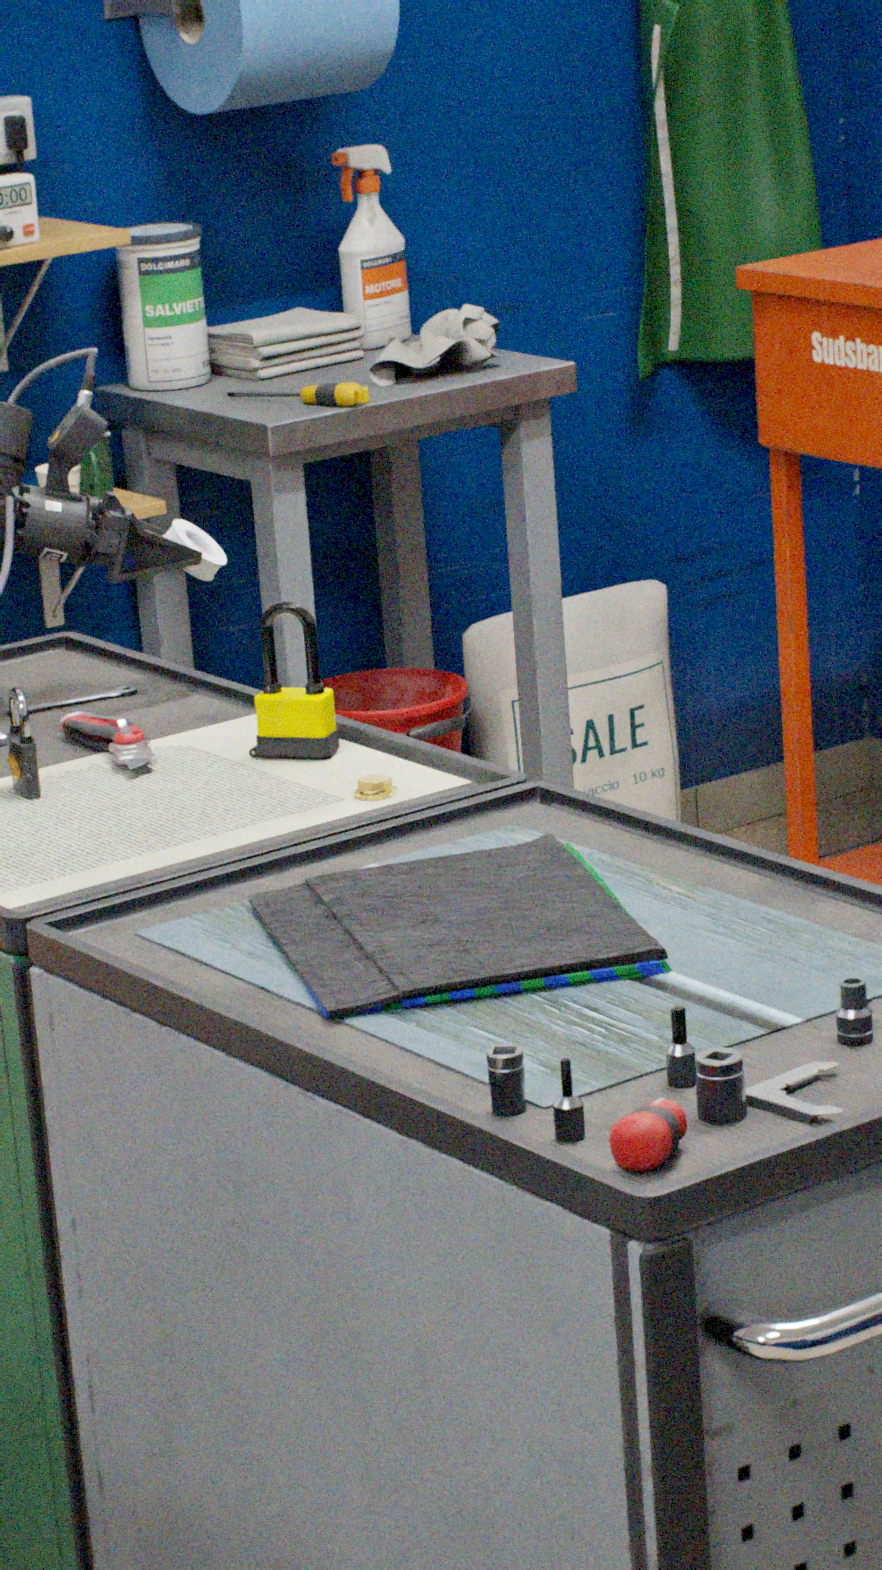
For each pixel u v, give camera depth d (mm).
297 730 3054
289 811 2932
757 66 5573
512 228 5497
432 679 5354
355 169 5211
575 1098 2251
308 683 3052
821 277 5036
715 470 5800
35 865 2846
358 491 5430
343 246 5217
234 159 5208
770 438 5207
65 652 3453
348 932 2604
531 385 5018
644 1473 2192
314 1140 2413
